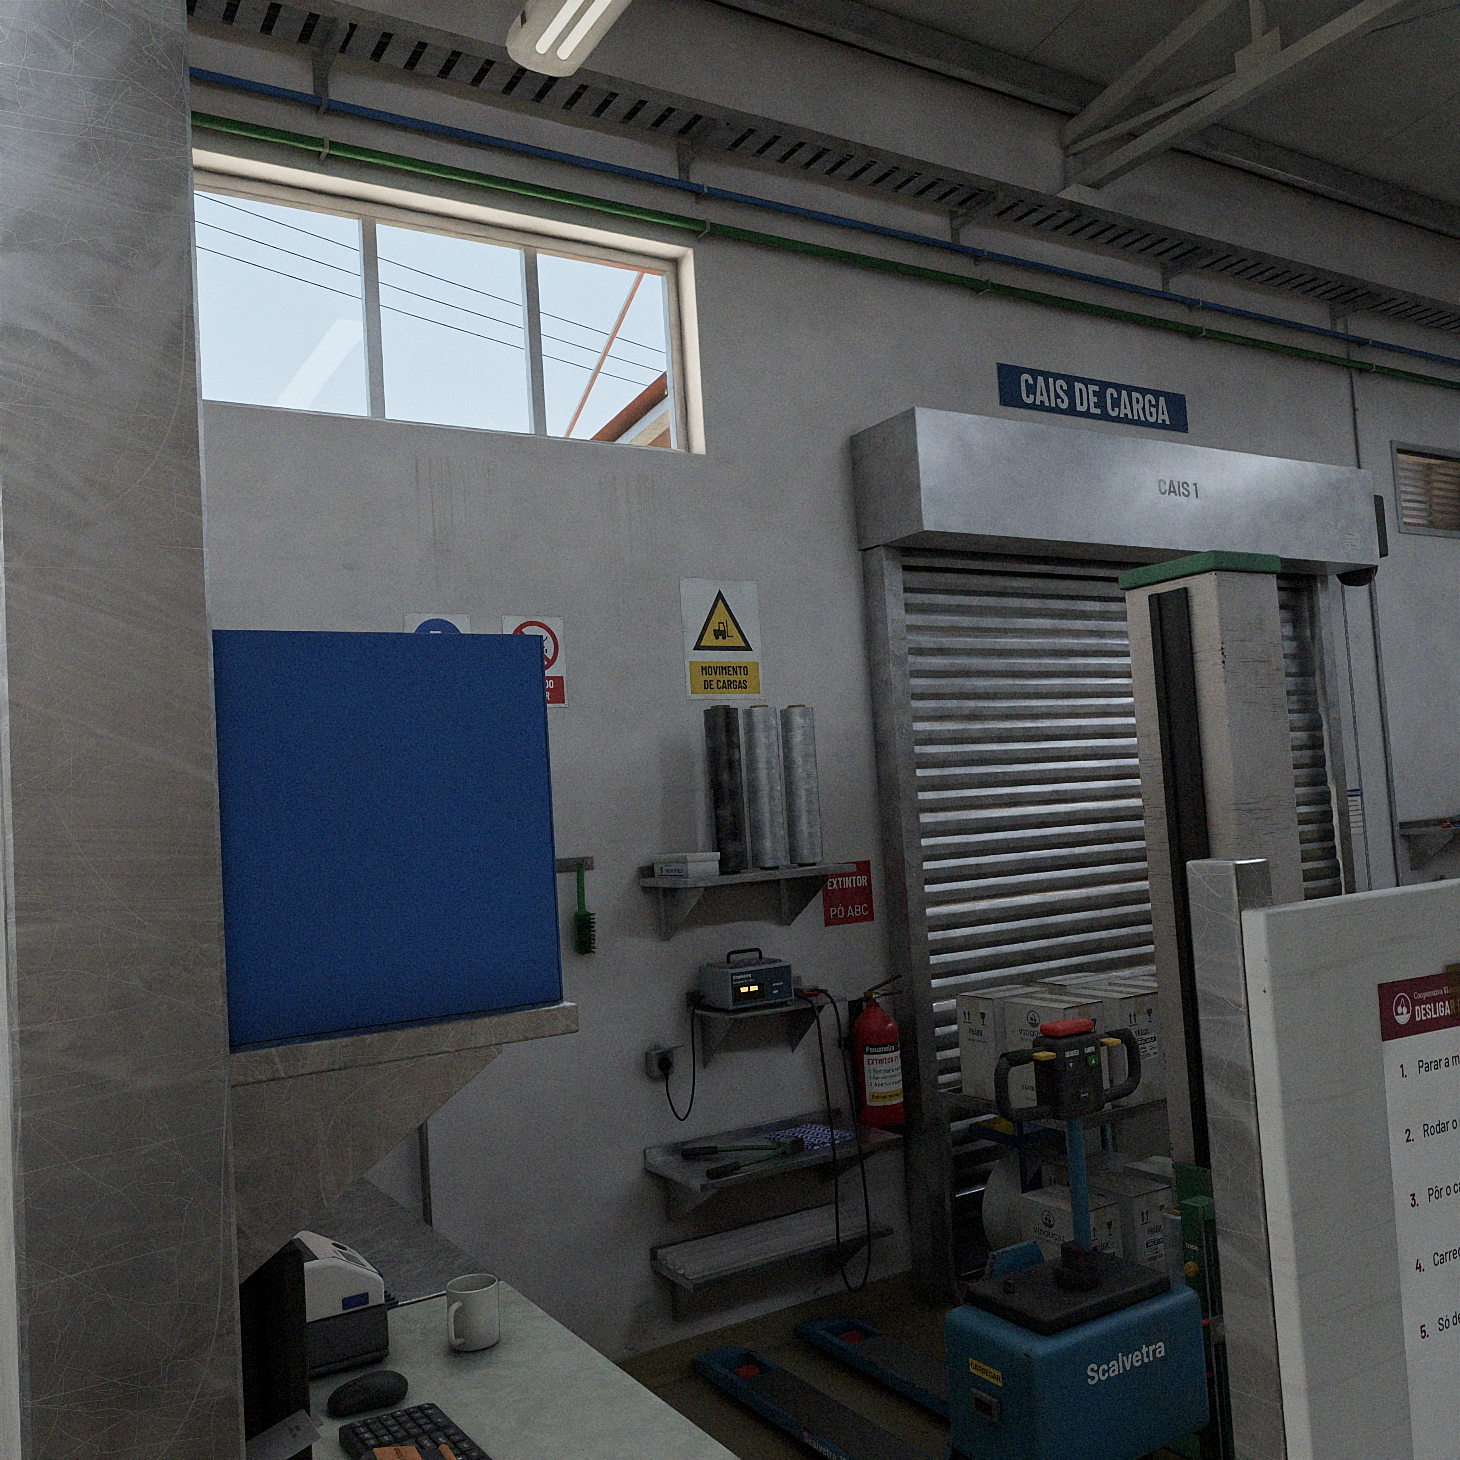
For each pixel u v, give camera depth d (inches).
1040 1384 104.85
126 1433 31.01
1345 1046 21.14
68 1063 31.02
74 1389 30.53
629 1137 154.63
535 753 43.90
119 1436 30.93
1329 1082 20.84
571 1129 150.86
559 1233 149.05
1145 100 202.16
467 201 153.66
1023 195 189.44
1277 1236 20.27
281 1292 50.61
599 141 163.79
